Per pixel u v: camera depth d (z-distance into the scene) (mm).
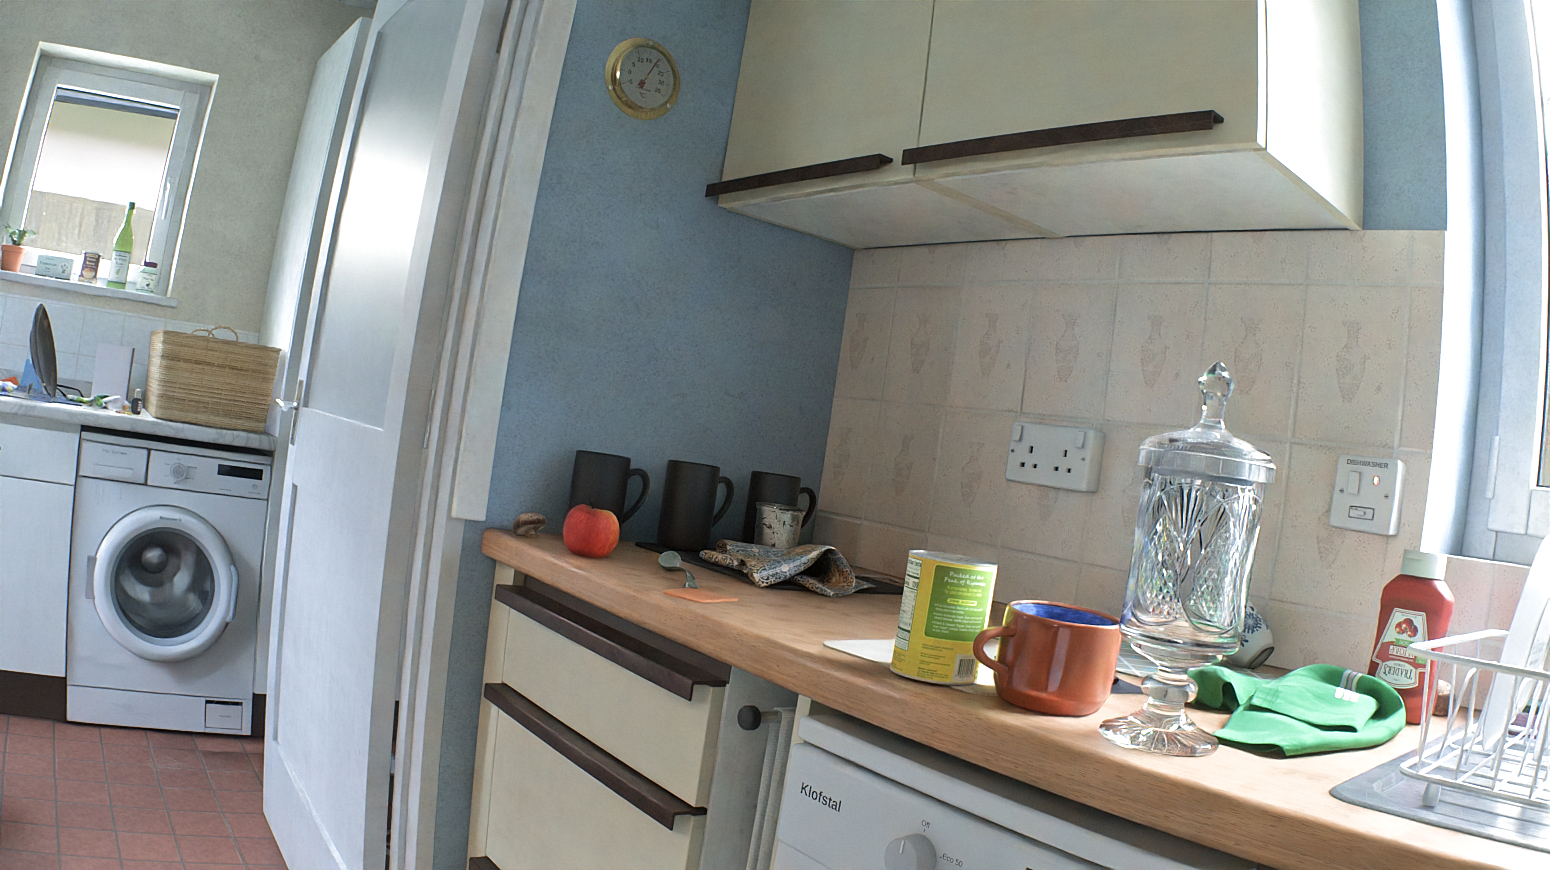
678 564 1398
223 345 2728
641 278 1640
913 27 1376
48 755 2240
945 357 1682
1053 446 1450
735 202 1663
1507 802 583
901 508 1720
